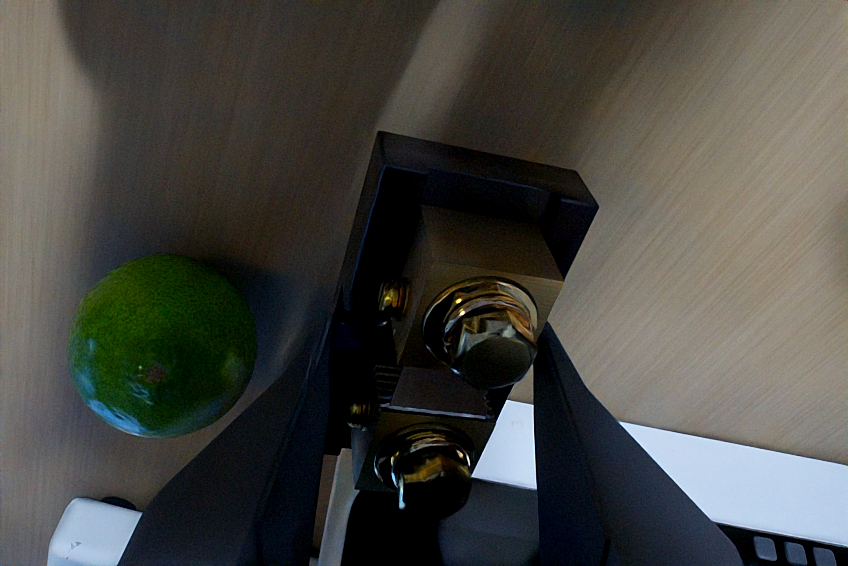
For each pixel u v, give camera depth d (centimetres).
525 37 17.3
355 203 21.1
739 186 19.7
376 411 16.7
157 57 18.5
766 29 16.8
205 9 17.5
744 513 25.1
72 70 18.9
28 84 19.3
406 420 16.5
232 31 17.8
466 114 18.9
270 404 15.0
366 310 16.9
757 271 21.6
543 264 15.0
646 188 19.9
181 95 19.2
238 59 18.3
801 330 23.0
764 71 17.4
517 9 16.9
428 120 19.1
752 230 20.6
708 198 20.0
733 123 18.4
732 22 16.7
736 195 19.9
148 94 19.2
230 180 20.9
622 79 17.9
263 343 25.6
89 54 18.6
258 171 20.6
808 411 25.6
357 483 17.7
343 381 18.2
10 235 23.1
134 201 21.7
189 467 13.3
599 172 19.7
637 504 12.8
